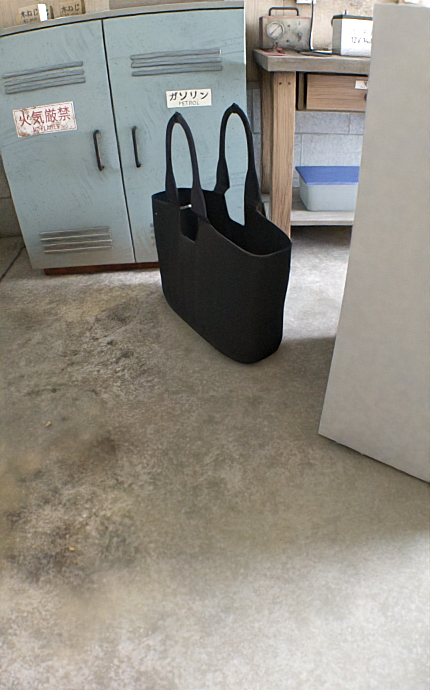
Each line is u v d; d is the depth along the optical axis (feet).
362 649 2.012
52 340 4.274
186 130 2.960
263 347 3.782
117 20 3.367
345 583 2.334
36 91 3.752
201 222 3.421
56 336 4.323
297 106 3.985
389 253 2.083
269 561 2.484
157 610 2.261
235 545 2.581
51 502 2.844
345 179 4.913
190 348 4.094
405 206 1.897
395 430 2.706
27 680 1.900
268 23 4.169
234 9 3.331
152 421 3.419
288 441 3.212
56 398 3.641
